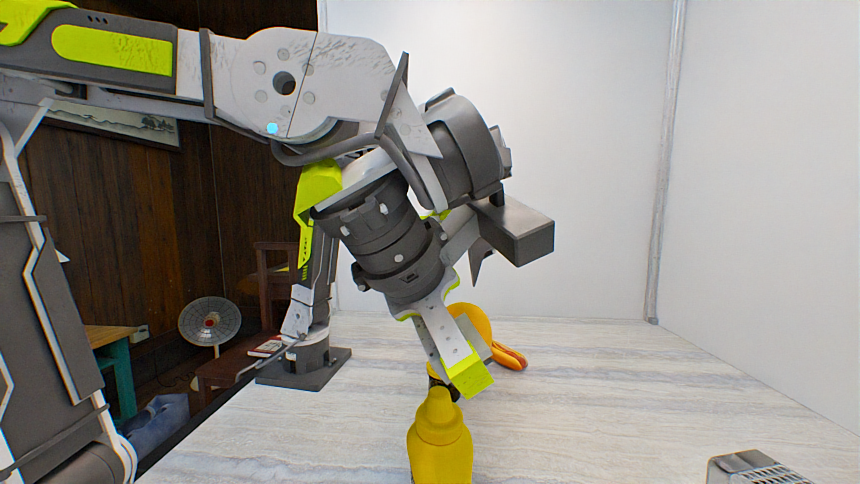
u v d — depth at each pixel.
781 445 0.405
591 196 0.834
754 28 0.571
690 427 0.439
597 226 0.843
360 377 0.571
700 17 0.695
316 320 0.562
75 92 0.189
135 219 1.800
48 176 1.410
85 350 0.216
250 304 2.511
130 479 0.234
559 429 0.435
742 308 0.589
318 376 0.549
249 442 0.412
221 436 0.423
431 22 0.814
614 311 0.870
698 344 0.693
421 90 0.839
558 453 0.392
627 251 0.844
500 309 0.900
